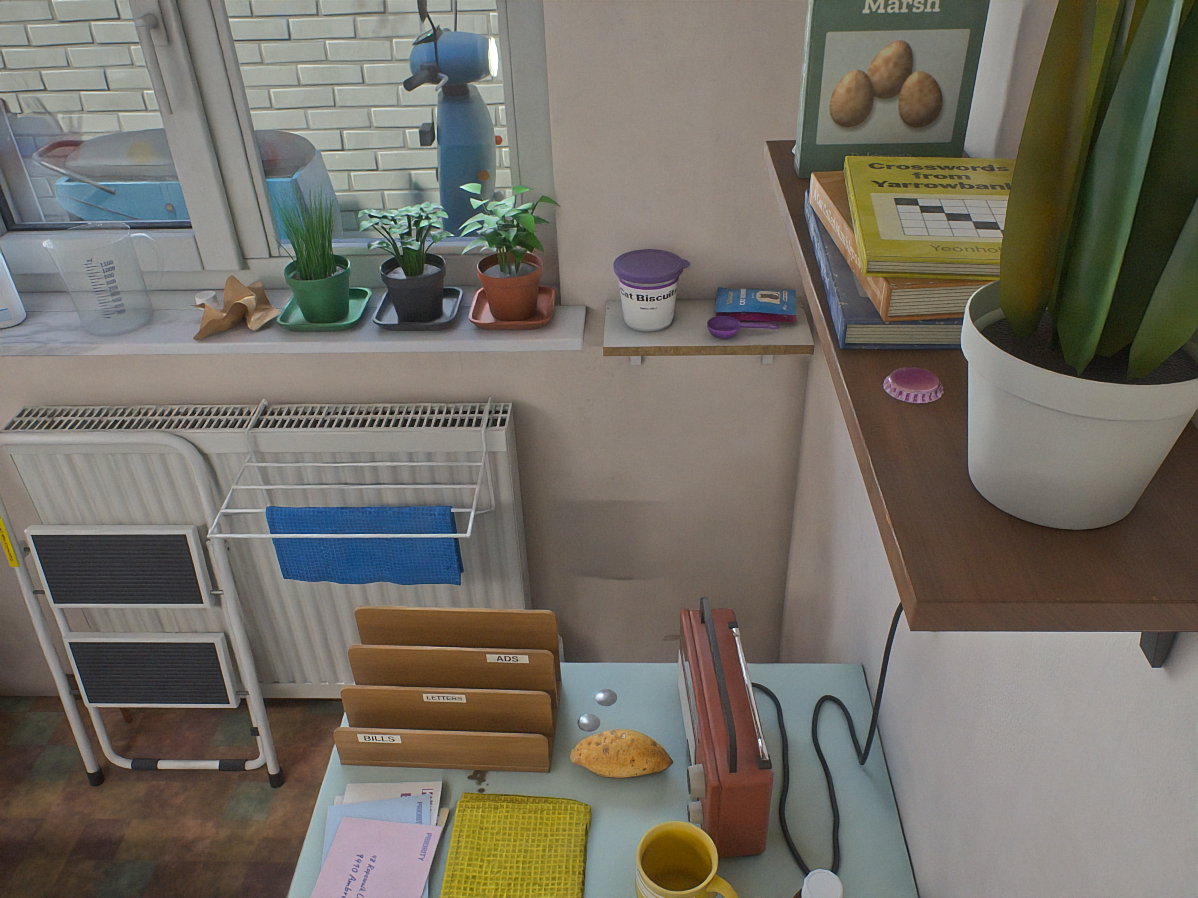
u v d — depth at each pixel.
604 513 1.883
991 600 0.397
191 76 1.486
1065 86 0.372
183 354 1.565
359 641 1.944
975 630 0.407
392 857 1.048
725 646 1.119
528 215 1.489
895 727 1.108
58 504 1.768
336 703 2.197
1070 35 0.362
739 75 1.413
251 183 1.601
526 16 1.441
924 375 0.532
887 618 1.142
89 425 1.693
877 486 0.464
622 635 2.071
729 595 1.996
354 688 1.151
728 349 1.487
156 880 1.855
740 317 1.535
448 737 1.121
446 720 1.172
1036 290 0.417
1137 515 0.439
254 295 1.580
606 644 2.087
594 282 1.606
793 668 1.268
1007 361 0.393
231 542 1.807
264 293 1.638
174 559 1.757
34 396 1.768
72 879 1.861
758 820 1.007
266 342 1.550
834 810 1.088
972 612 0.401
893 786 1.118
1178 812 0.518
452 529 1.536
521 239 1.497
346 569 1.588
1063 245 0.406
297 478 1.711
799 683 1.247
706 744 1.009
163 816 1.969
